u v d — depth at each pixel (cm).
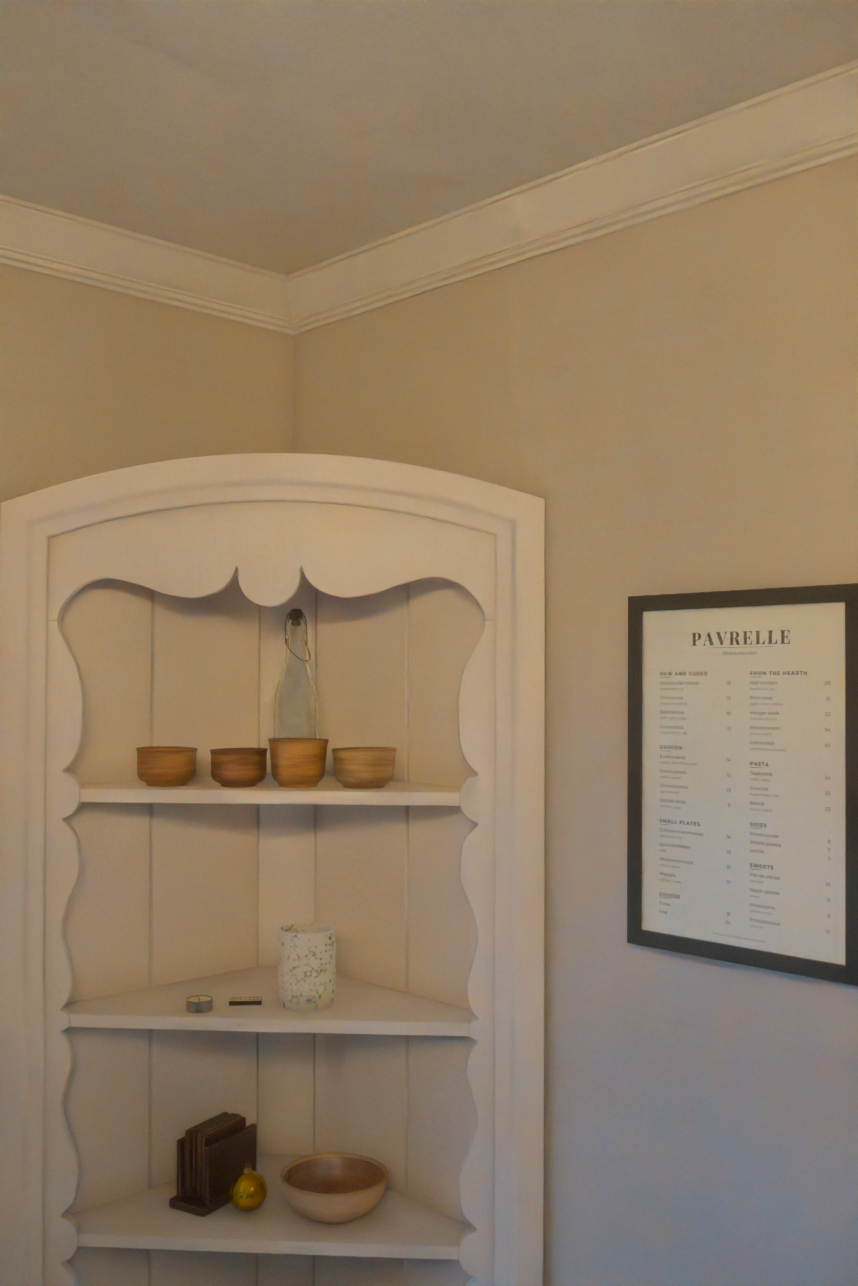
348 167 161.7
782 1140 143.6
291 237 187.6
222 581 175.0
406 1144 188.2
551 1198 168.7
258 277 202.6
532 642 170.1
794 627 141.6
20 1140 172.4
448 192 170.0
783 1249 143.1
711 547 152.6
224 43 129.7
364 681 197.2
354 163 160.4
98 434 188.1
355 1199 173.9
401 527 173.7
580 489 167.8
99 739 185.6
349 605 200.3
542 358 173.3
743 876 145.5
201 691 198.6
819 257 142.6
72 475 184.9
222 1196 183.8
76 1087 181.7
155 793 175.0
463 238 179.4
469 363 183.7
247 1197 179.4
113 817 187.0
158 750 177.4
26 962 173.7
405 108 144.8
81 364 186.2
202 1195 182.2
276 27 126.5
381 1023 172.2
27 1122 173.2
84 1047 182.8
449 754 182.9
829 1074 139.5
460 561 173.1
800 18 124.1
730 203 151.5
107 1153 185.0
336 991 188.5
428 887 185.6
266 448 210.5
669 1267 154.5
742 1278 146.9
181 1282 193.6
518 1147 168.2
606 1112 162.3
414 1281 185.9
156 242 187.9
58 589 176.4
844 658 137.0
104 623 186.5
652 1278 156.3
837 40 128.3
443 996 182.7
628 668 157.4
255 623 206.3
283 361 213.4
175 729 195.0
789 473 145.0
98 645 185.8
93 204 174.3
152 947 191.4
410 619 189.7
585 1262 164.2
